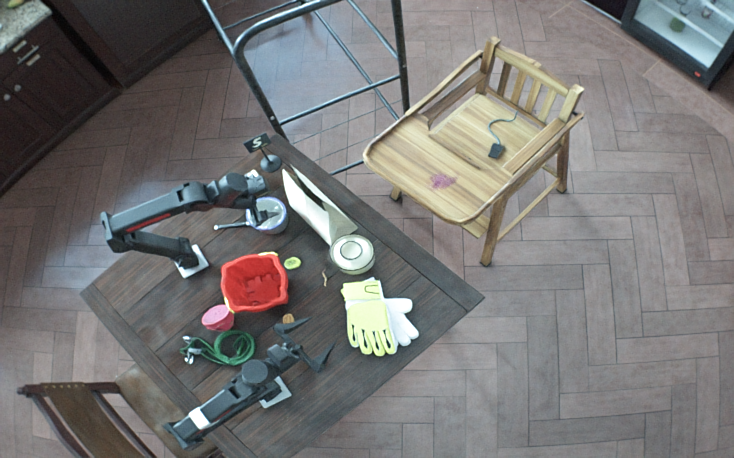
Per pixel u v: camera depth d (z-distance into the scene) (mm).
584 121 2646
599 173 2548
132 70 2878
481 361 2314
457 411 2252
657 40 2607
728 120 2584
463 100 2740
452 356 2332
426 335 1636
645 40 2721
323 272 1728
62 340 2504
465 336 2356
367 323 1604
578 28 2847
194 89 2918
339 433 2263
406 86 2050
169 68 2992
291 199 1730
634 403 2181
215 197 1369
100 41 2541
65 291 2590
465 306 1654
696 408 2135
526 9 2918
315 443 2256
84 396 1697
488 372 2295
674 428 2118
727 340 2219
